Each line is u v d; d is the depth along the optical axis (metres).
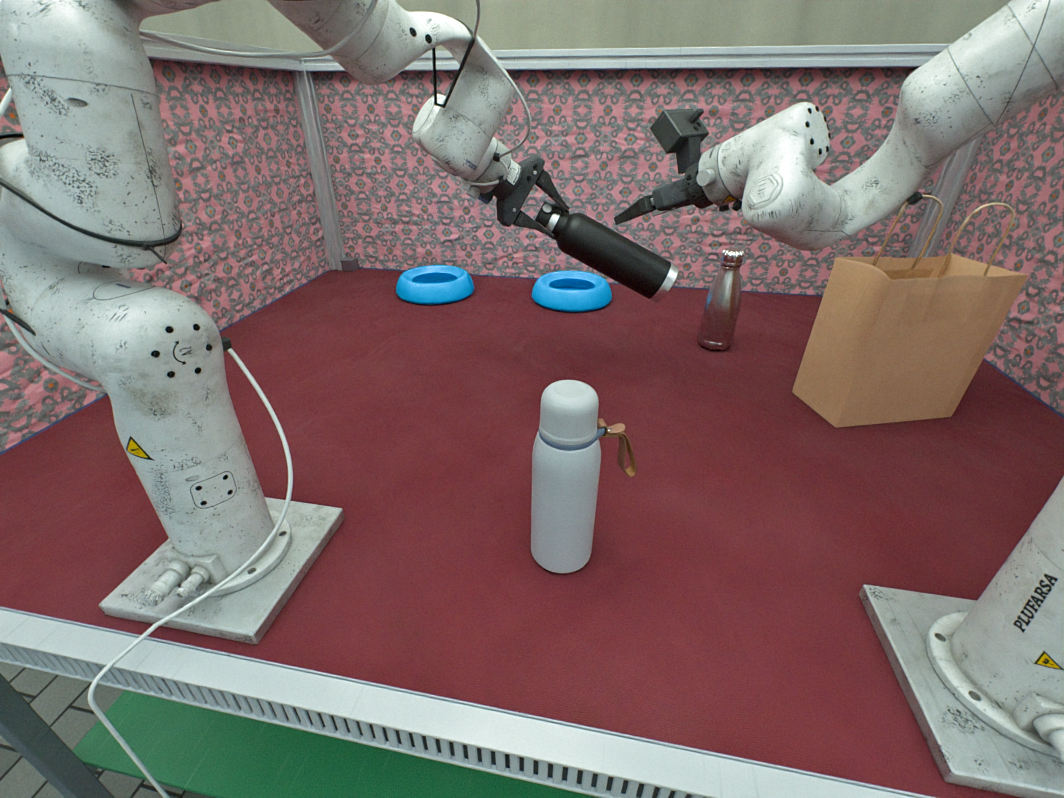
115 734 0.476
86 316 0.395
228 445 0.486
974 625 0.436
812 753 0.414
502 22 1.296
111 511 0.655
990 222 1.065
